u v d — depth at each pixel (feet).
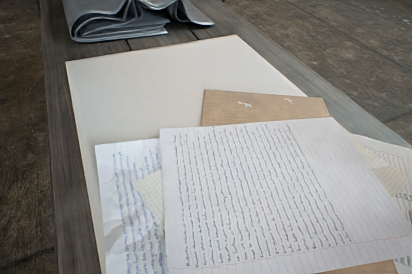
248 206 0.960
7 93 2.185
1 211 1.458
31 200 1.516
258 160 1.118
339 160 1.147
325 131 1.276
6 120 1.962
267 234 0.889
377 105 2.368
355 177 1.086
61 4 2.247
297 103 1.426
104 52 1.720
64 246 0.841
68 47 1.739
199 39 1.940
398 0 4.608
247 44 1.919
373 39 3.380
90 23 1.823
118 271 0.796
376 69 2.832
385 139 1.286
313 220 0.935
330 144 1.214
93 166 1.068
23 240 1.355
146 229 0.893
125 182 1.020
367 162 1.159
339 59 2.944
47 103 1.332
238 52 1.825
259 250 0.850
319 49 3.091
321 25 3.609
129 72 1.569
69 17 1.721
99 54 1.699
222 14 2.302
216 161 1.102
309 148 1.186
